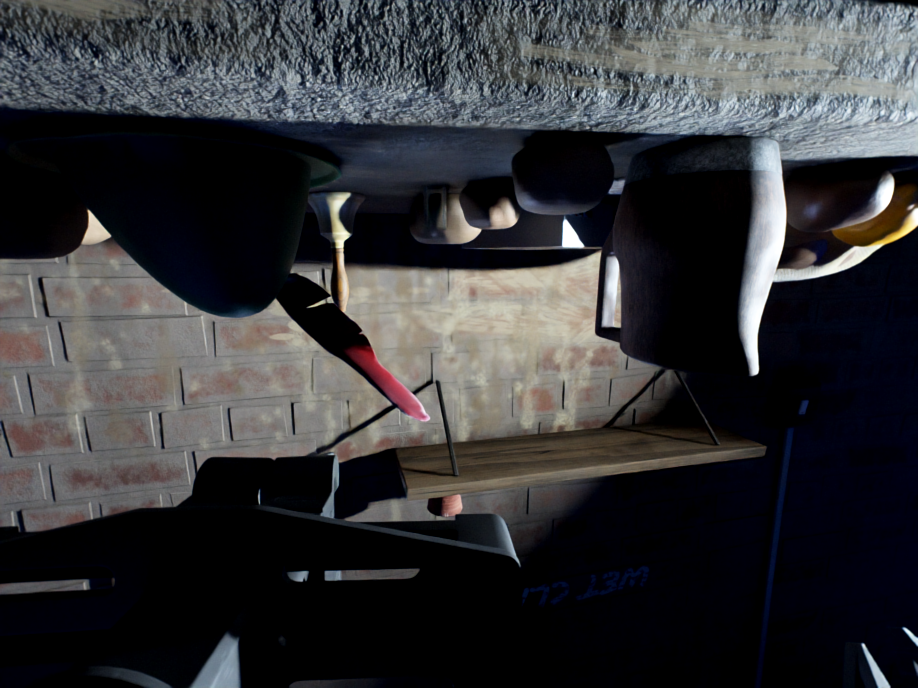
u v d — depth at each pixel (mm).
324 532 108
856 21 296
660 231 363
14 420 860
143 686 74
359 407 1002
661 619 1330
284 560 109
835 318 1267
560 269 1054
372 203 745
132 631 96
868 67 304
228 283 369
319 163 412
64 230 437
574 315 1081
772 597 1417
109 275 852
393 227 952
